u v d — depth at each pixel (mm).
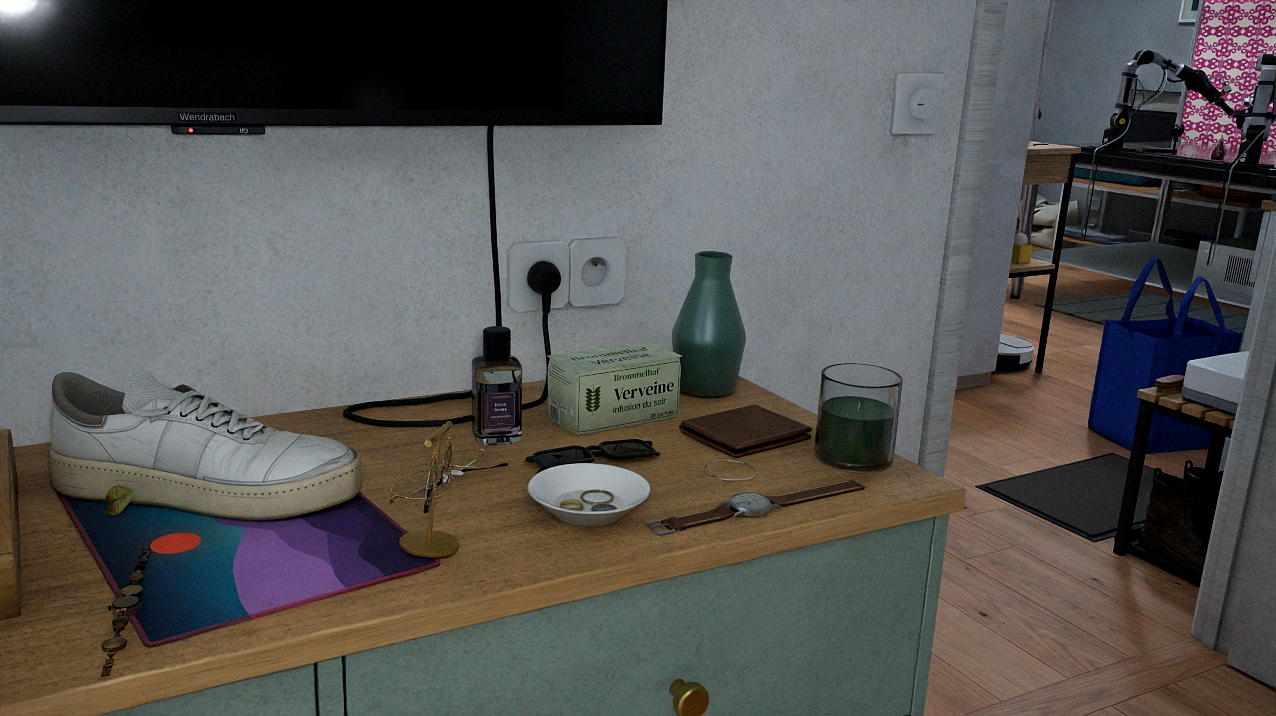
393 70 1065
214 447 913
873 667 1068
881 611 1051
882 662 1072
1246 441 2239
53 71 930
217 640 744
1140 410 2679
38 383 1060
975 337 4000
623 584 876
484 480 1021
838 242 1494
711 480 1042
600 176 1290
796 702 1028
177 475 918
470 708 849
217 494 909
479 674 844
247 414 1165
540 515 952
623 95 1192
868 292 1546
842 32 1401
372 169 1157
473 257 1240
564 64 1149
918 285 1589
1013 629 2407
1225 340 3459
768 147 1395
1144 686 2216
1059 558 2752
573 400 1133
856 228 1503
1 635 743
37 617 765
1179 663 2306
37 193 1015
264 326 1148
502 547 890
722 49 1323
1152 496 2763
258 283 1133
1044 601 2535
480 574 845
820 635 1019
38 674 701
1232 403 2493
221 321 1125
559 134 1250
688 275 1389
